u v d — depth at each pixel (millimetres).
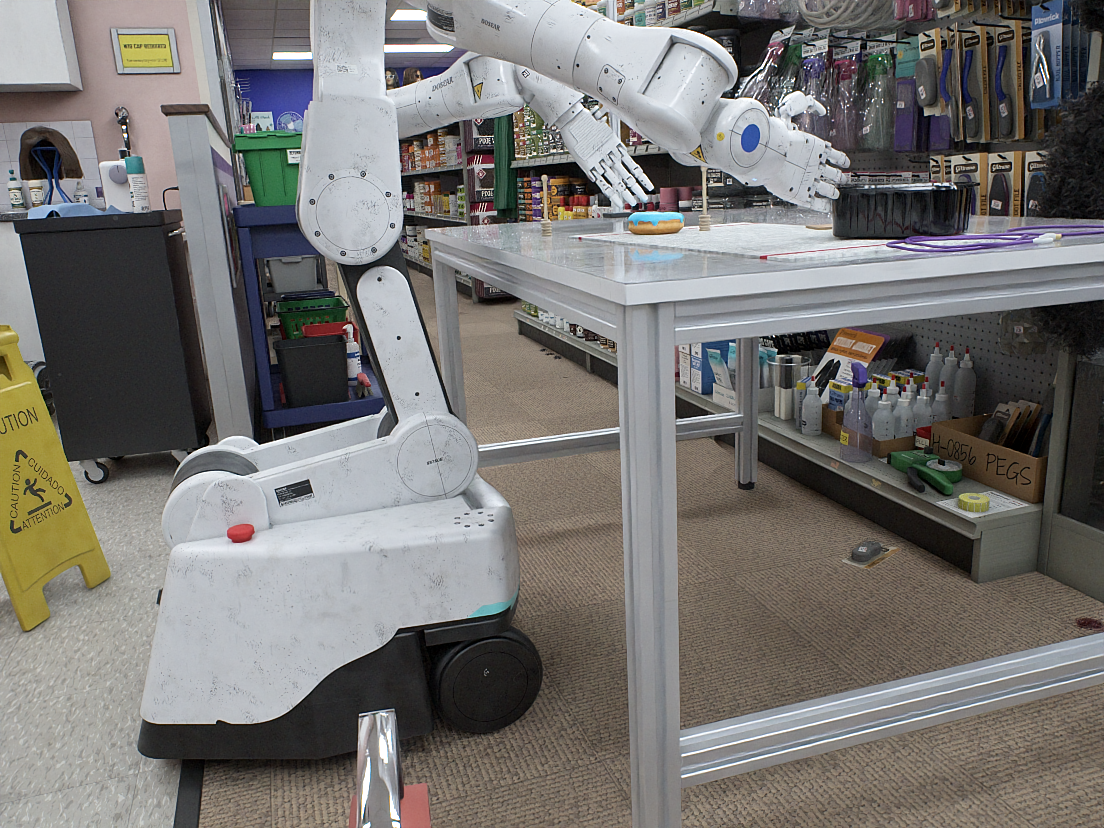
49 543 1990
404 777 1377
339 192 1333
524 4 933
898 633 1722
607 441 2379
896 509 2154
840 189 1164
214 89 4515
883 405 2292
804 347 2833
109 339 2749
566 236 1613
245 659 1331
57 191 4398
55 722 1571
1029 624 1730
